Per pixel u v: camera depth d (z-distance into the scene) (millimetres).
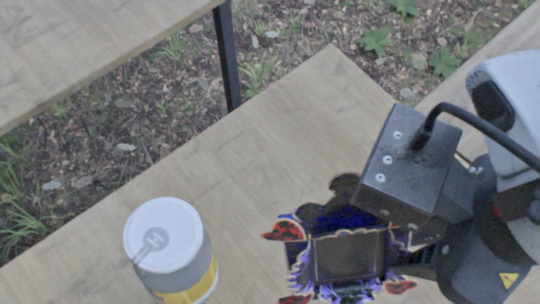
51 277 646
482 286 361
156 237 513
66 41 800
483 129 285
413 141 360
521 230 310
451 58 1706
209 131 730
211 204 683
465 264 360
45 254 658
